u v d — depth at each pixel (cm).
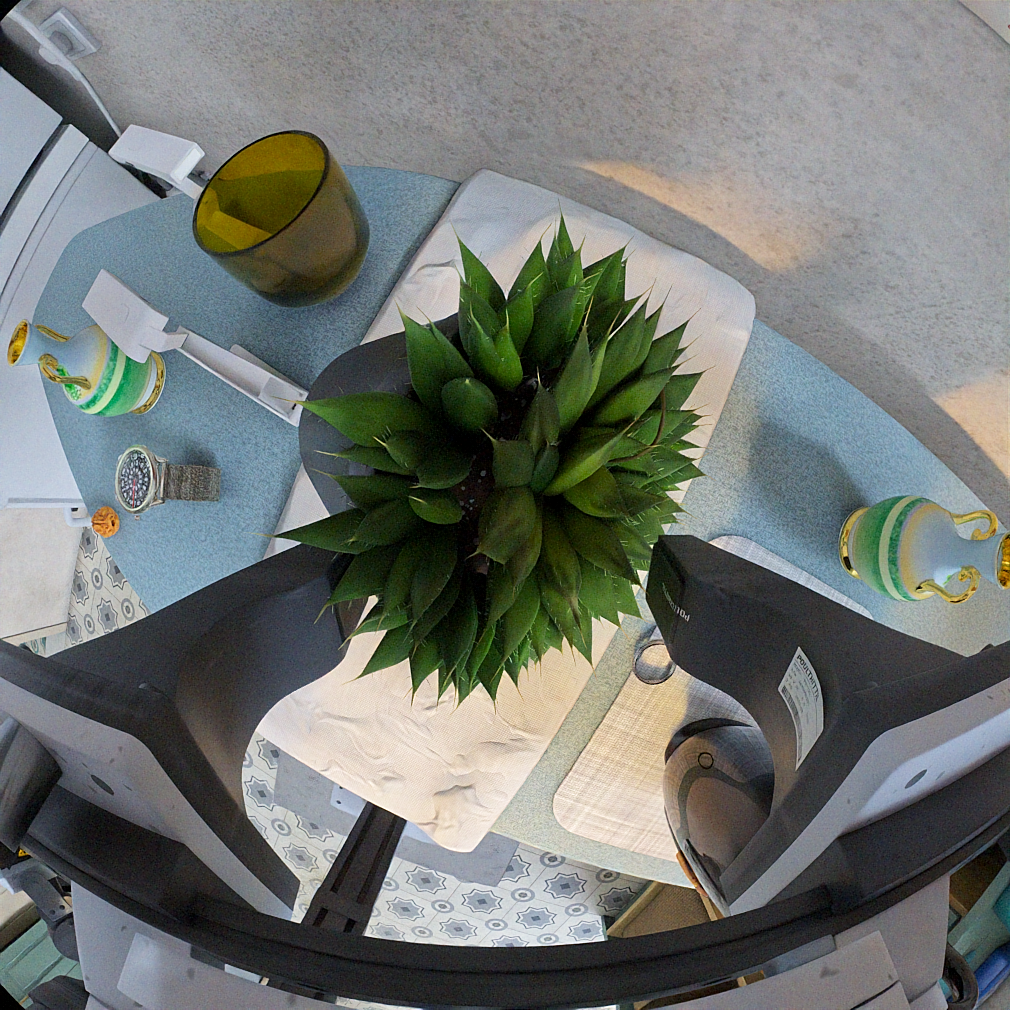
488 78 19.6
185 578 24.1
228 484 24.0
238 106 27.2
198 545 24.1
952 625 23.3
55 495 50.8
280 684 7.5
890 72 8.2
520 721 23.2
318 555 8.6
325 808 64.7
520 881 111.3
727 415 23.7
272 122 29.6
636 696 23.5
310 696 23.6
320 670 8.1
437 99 22.8
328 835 112.2
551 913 111.2
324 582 7.9
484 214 23.4
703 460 23.7
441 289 23.5
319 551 8.8
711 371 23.4
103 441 24.2
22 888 8.4
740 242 24.9
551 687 23.4
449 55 18.3
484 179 23.4
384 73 21.0
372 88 22.9
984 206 10.3
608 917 110.0
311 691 23.6
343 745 23.5
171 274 24.2
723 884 5.1
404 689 23.6
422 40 17.3
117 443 24.2
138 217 24.3
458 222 23.4
